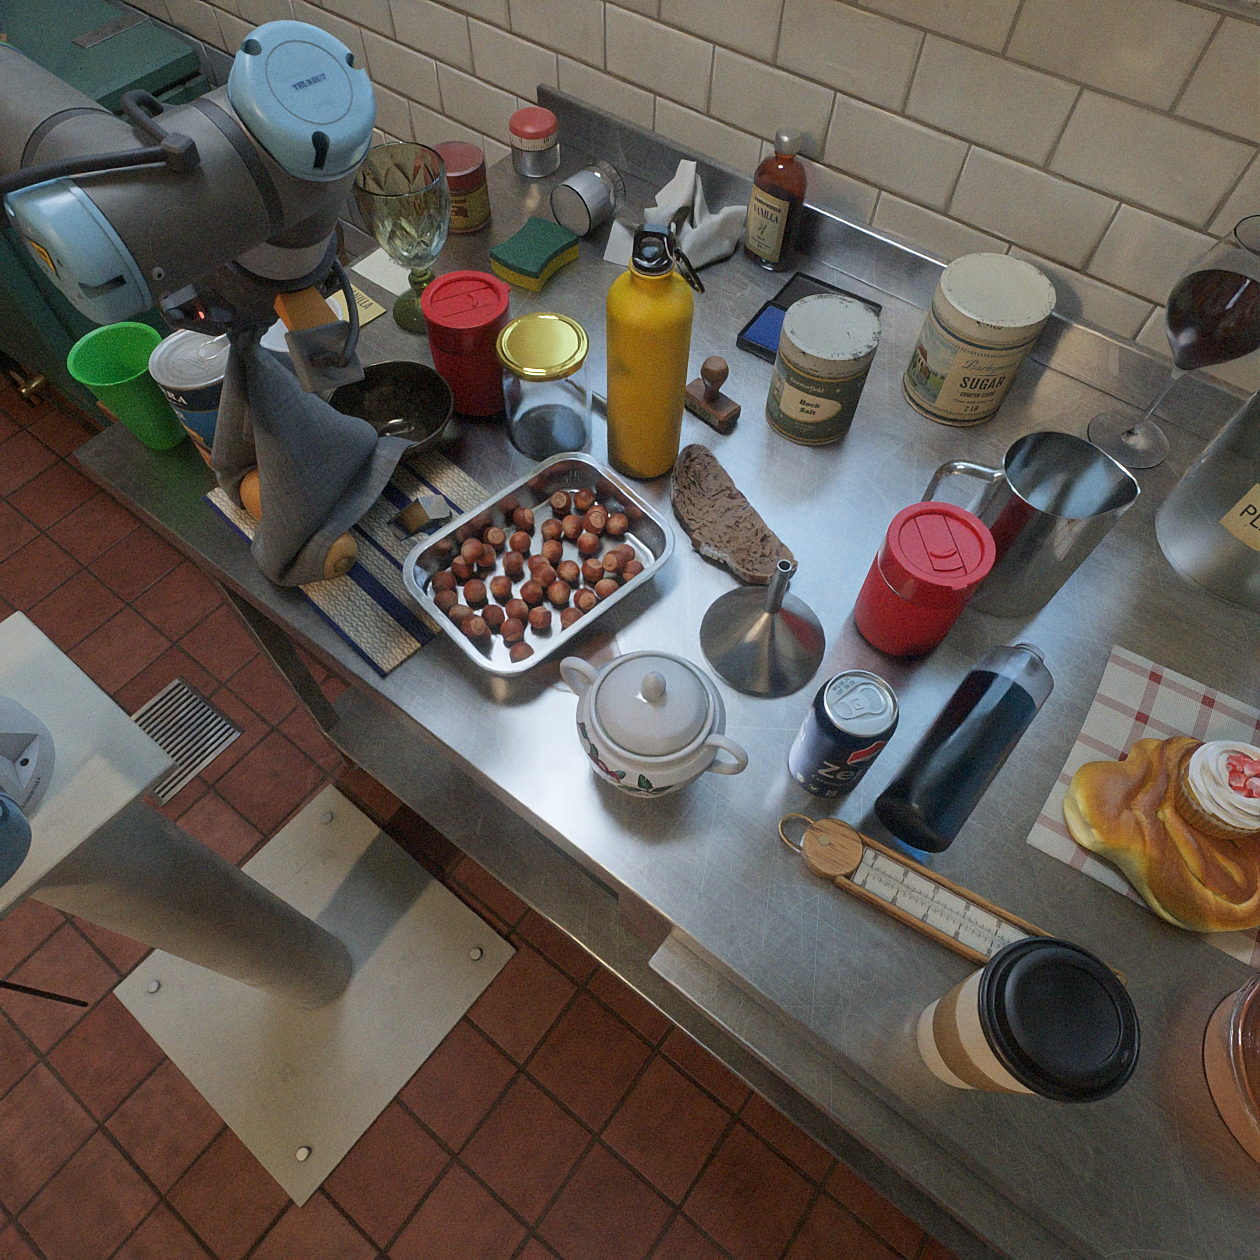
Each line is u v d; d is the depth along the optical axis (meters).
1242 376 0.835
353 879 1.529
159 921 0.882
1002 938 0.628
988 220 0.883
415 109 1.302
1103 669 0.749
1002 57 0.777
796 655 0.724
